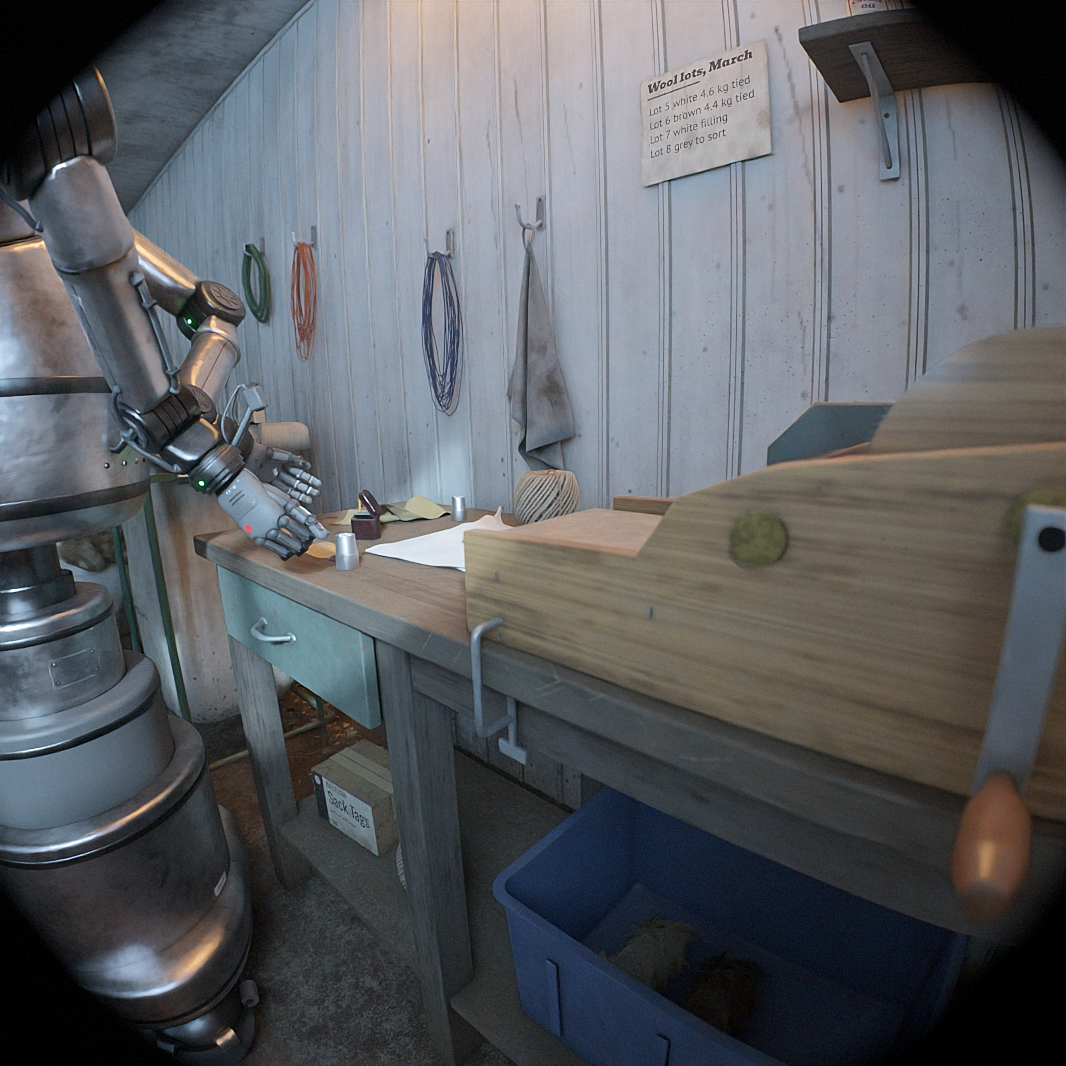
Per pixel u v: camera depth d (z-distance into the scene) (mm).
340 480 1646
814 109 671
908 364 665
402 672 632
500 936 853
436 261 1212
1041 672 202
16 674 633
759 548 315
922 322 644
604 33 848
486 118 1048
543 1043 674
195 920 760
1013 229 558
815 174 690
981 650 251
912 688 276
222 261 2006
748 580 328
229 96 1808
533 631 458
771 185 734
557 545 426
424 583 675
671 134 806
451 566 727
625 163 874
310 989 909
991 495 239
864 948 688
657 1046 532
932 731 271
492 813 1152
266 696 1067
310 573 732
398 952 825
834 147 670
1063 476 218
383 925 873
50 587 691
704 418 866
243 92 1728
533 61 951
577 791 1197
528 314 994
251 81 1681
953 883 172
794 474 300
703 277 827
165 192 2385
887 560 275
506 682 466
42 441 573
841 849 330
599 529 563
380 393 1436
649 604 378
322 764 1132
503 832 1096
